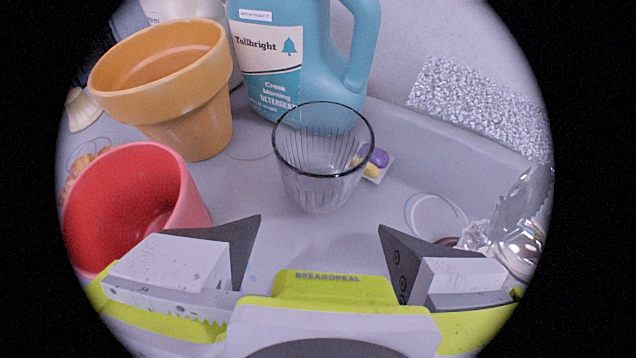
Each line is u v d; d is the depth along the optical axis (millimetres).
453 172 257
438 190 244
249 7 186
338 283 59
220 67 188
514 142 159
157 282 67
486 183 247
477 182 248
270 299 54
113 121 322
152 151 166
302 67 220
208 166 267
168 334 60
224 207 236
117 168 167
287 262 204
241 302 53
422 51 269
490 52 225
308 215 230
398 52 286
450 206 232
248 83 265
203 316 63
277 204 237
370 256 205
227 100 239
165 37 232
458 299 79
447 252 98
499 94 193
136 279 67
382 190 245
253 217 143
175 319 65
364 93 260
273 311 51
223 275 88
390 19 259
